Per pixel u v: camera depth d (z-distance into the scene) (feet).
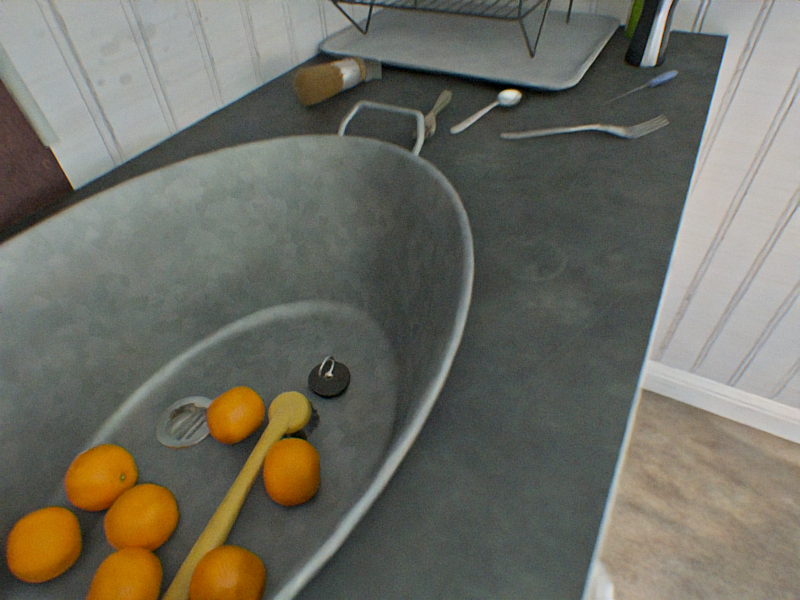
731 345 3.973
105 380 1.802
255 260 2.085
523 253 1.498
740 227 3.374
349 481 1.637
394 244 1.940
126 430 1.812
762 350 3.868
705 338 4.047
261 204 2.010
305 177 1.998
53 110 1.732
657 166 1.818
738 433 4.273
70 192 1.863
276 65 2.591
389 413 1.807
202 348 2.066
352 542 0.924
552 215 1.630
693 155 1.863
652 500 3.897
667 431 4.314
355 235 2.051
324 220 2.063
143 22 1.910
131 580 1.282
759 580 3.471
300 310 2.202
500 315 1.320
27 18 1.583
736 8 2.678
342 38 2.887
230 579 1.268
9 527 1.476
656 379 4.509
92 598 1.264
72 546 1.419
